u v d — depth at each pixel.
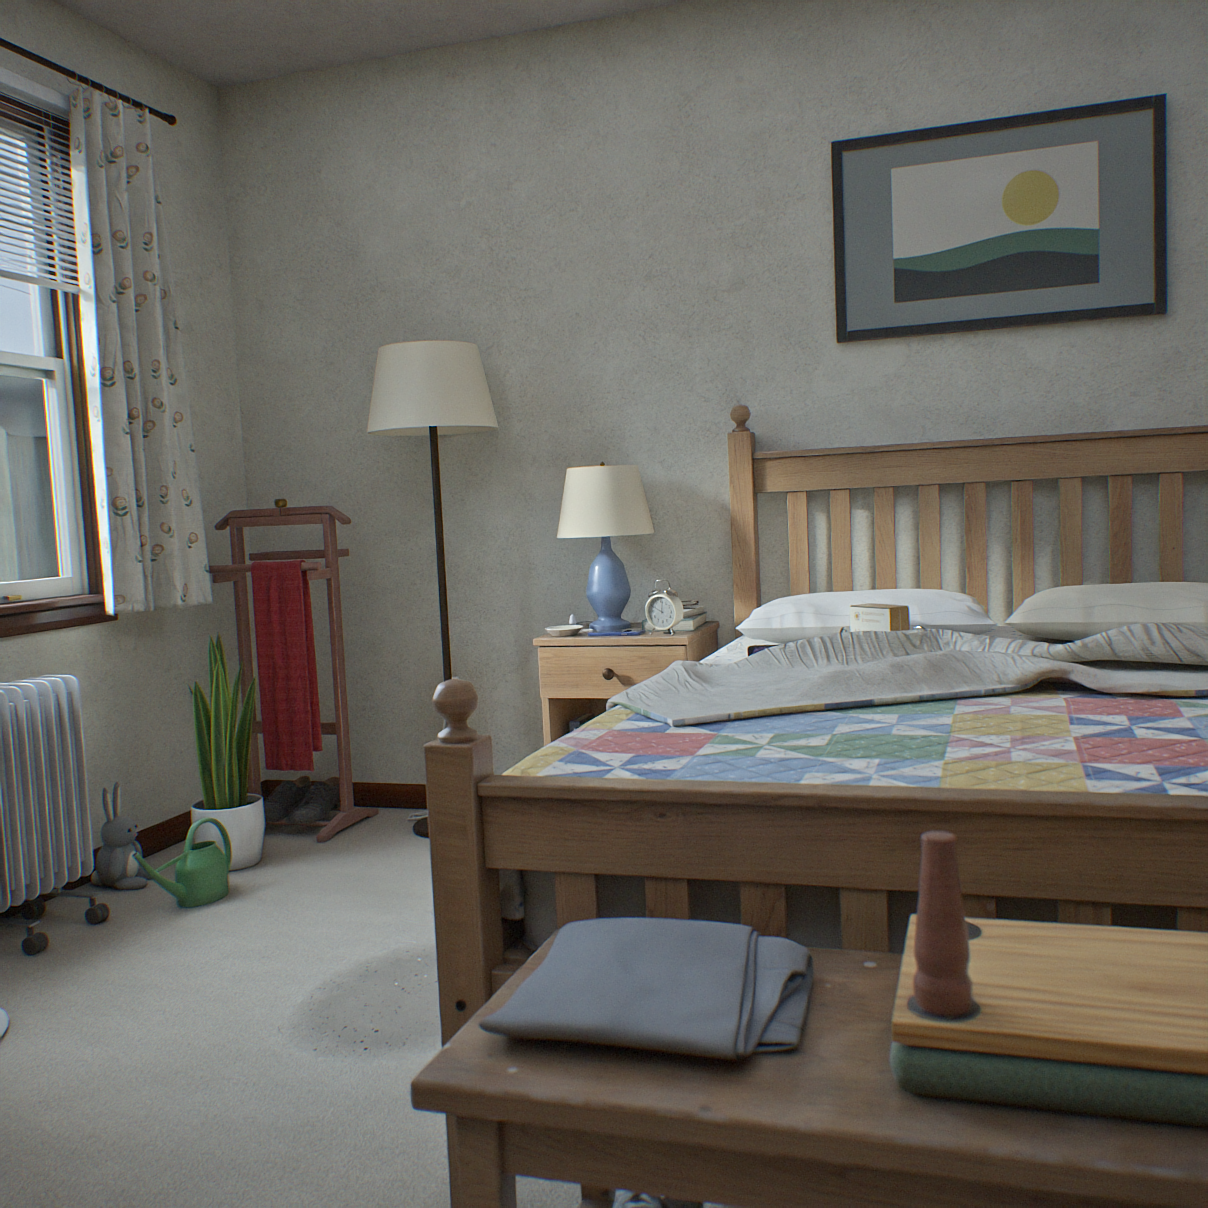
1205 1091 0.938
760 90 3.409
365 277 3.847
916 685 2.125
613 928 1.310
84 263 3.223
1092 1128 0.957
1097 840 1.322
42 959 2.726
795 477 3.405
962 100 3.245
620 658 3.249
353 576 3.958
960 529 3.345
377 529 3.915
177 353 3.481
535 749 3.809
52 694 2.892
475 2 3.388
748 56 3.411
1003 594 3.324
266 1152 1.845
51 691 2.890
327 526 3.657
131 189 3.373
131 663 3.499
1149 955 1.130
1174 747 1.641
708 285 3.504
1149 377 3.162
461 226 3.729
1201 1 3.050
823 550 3.468
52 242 3.309
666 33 3.477
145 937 2.837
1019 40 3.188
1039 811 1.327
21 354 3.178
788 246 3.423
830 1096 1.026
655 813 1.481
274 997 2.442
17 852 2.790
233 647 3.972
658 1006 1.128
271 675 3.634
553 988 1.181
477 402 3.487
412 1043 2.196
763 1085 1.050
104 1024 2.351
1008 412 3.278
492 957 1.579
